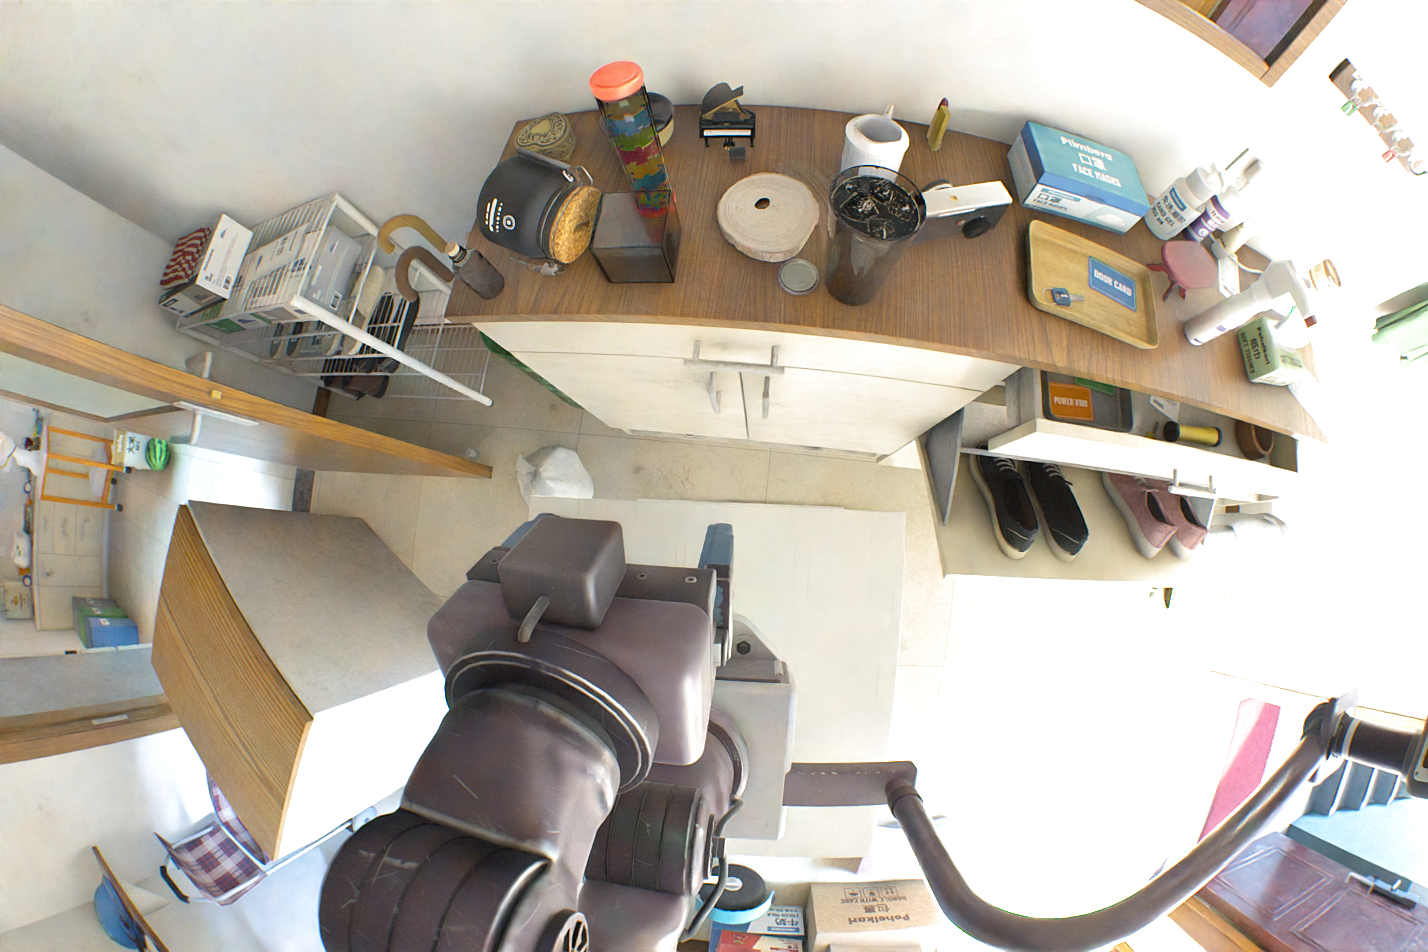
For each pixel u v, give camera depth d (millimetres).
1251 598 1024
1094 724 1195
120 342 608
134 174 388
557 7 390
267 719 632
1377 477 497
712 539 208
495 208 435
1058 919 143
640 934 185
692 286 515
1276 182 314
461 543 1455
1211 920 627
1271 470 438
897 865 1114
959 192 436
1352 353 509
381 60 416
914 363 579
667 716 133
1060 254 483
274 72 357
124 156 322
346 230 862
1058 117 441
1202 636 1179
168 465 1712
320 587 990
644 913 199
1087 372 466
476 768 88
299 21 289
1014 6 304
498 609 144
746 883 1138
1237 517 1038
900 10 361
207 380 470
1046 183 442
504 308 533
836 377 677
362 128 549
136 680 791
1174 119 342
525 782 88
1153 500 753
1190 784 1082
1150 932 825
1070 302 470
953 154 516
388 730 958
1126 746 1157
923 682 1283
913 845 278
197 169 485
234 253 686
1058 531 728
